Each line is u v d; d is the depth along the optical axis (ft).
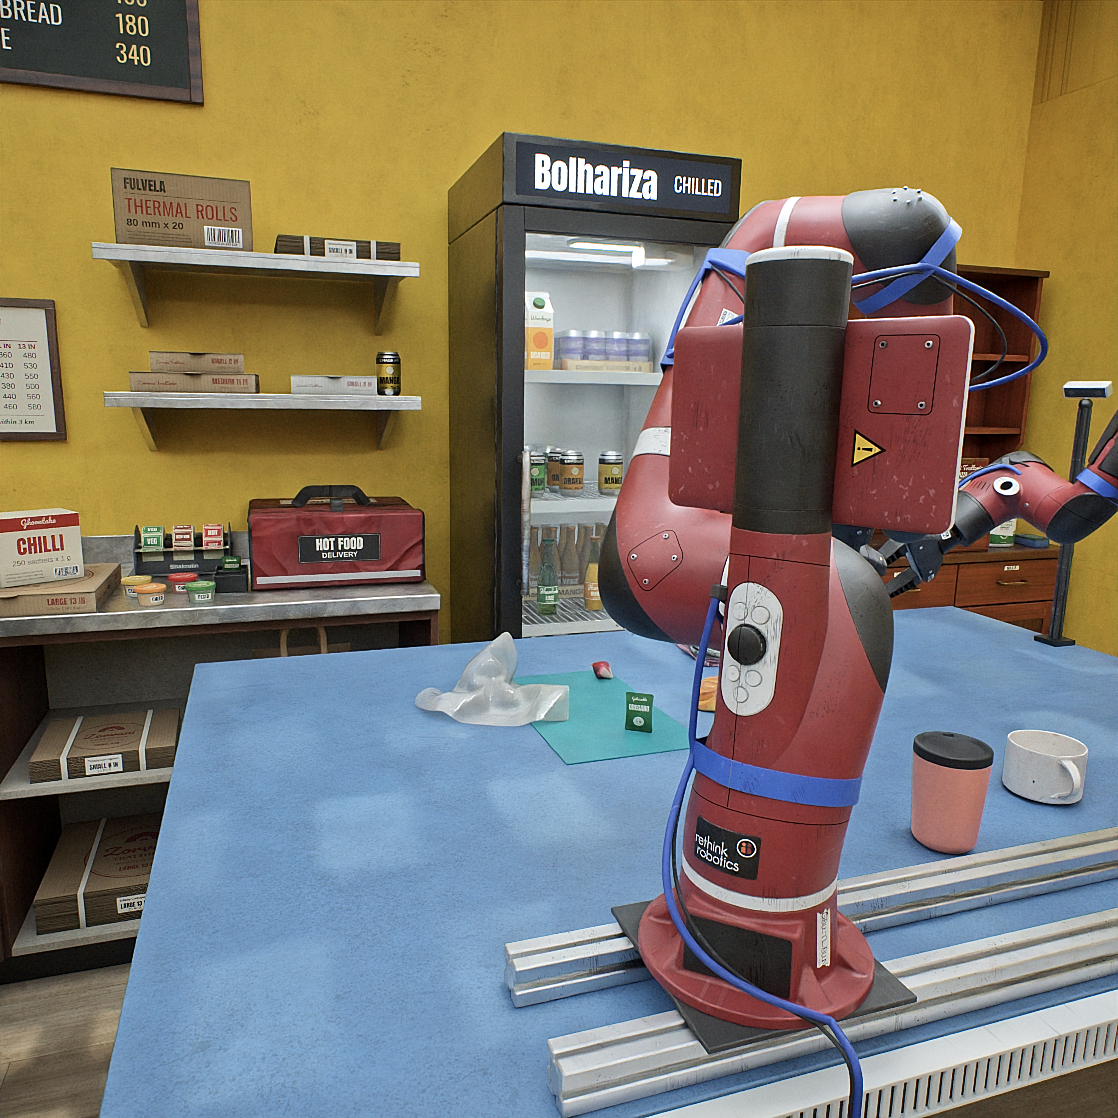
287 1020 2.511
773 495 2.247
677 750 4.470
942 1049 2.454
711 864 2.413
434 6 7.941
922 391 2.136
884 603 2.462
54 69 7.077
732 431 2.492
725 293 3.078
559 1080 2.185
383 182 8.085
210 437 8.028
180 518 8.077
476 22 8.079
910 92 9.618
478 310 7.242
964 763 3.364
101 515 7.863
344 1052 2.393
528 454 6.597
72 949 6.819
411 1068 2.340
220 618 6.450
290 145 7.784
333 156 7.911
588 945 2.662
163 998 2.593
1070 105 9.663
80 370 7.596
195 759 4.267
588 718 4.875
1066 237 9.785
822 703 2.324
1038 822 3.769
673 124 8.846
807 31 9.110
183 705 8.087
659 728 4.746
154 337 7.729
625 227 6.708
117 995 6.611
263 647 8.445
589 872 3.315
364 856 3.403
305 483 8.370
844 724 2.329
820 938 2.413
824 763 2.317
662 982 2.450
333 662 5.827
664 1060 2.248
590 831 3.627
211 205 6.746
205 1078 2.295
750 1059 2.342
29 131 7.159
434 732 4.656
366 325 8.275
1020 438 10.110
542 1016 2.544
